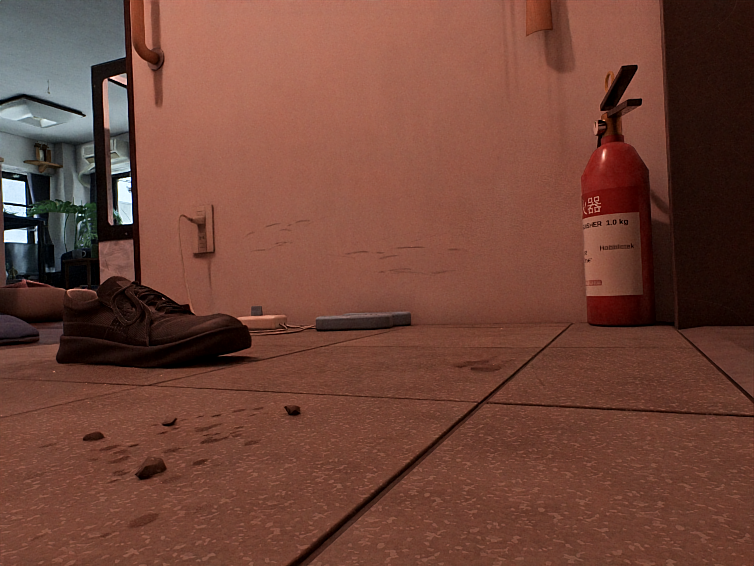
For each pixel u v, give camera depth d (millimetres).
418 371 473
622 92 842
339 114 1173
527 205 1005
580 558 141
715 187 716
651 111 915
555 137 982
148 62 1410
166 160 1394
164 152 1396
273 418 316
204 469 228
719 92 713
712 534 151
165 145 1395
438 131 1077
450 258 1070
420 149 1094
